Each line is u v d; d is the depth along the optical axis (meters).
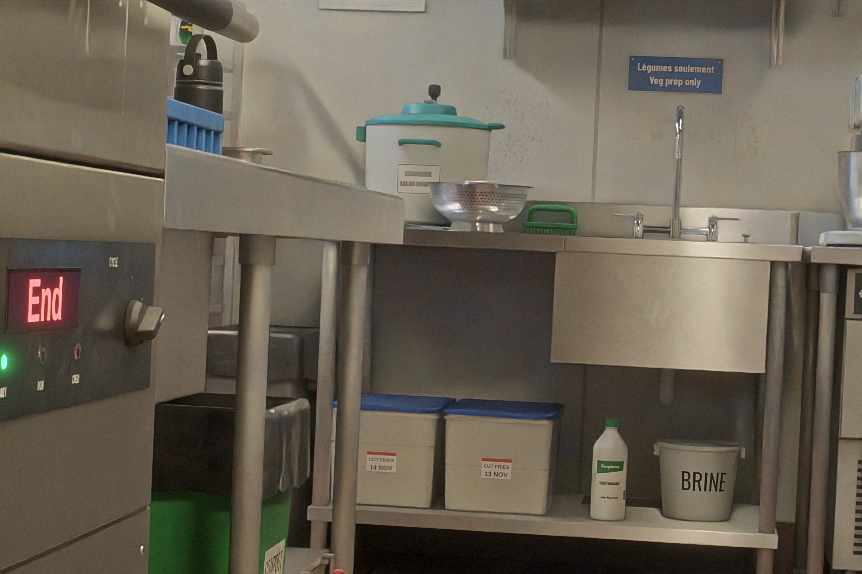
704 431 5.679
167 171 1.914
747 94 5.652
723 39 5.658
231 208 2.186
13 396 1.492
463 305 5.758
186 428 2.761
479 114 5.746
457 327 5.761
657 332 4.997
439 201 5.132
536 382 5.736
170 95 5.723
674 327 4.992
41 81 1.534
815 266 5.560
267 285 2.652
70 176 1.617
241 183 2.229
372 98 5.783
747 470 5.666
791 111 5.638
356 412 3.432
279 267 5.823
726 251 4.970
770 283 5.015
